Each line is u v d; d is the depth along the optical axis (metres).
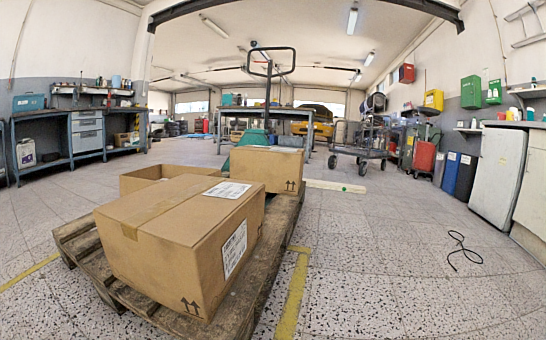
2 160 0.906
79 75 1.903
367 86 8.859
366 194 1.639
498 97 1.101
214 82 10.945
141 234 0.265
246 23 3.970
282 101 11.249
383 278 0.620
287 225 0.711
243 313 0.334
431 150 2.393
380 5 2.399
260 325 0.444
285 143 3.204
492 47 0.949
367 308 0.492
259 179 1.048
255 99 11.578
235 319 0.317
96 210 0.297
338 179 2.116
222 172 1.448
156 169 0.989
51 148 1.766
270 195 1.202
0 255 0.275
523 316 0.204
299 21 3.744
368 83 8.282
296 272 0.667
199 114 12.805
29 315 0.194
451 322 0.359
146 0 2.287
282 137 3.187
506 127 0.836
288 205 0.900
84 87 1.951
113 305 0.357
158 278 0.282
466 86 1.633
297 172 0.996
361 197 1.548
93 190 1.253
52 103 1.588
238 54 6.324
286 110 2.858
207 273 0.284
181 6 2.467
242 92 11.648
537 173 0.497
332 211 1.233
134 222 0.279
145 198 0.385
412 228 1.013
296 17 3.562
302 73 8.446
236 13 3.445
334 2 2.714
